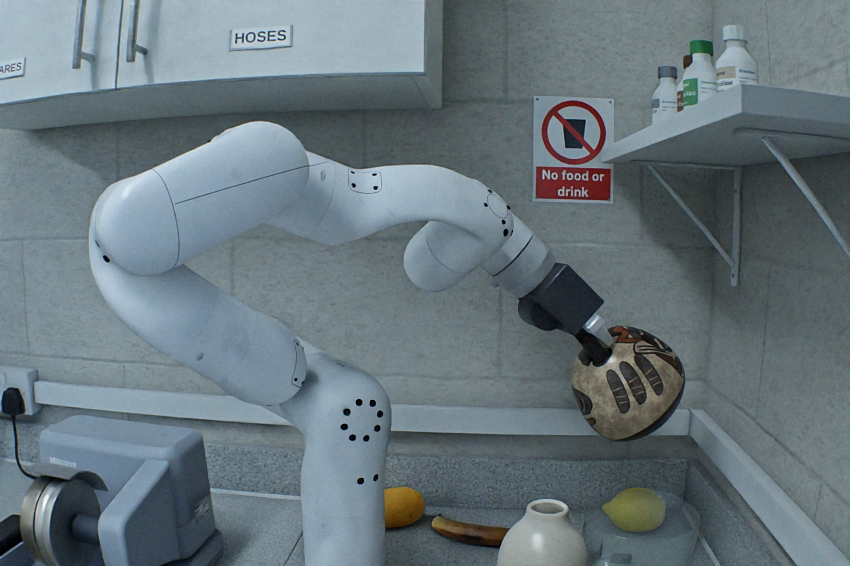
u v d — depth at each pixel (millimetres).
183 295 636
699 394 1141
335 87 899
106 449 853
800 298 763
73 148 1168
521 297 915
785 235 810
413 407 1156
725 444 949
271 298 1174
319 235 710
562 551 635
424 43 794
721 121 509
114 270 639
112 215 531
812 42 691
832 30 635
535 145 1108
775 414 823
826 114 448
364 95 970
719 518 952
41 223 1191
